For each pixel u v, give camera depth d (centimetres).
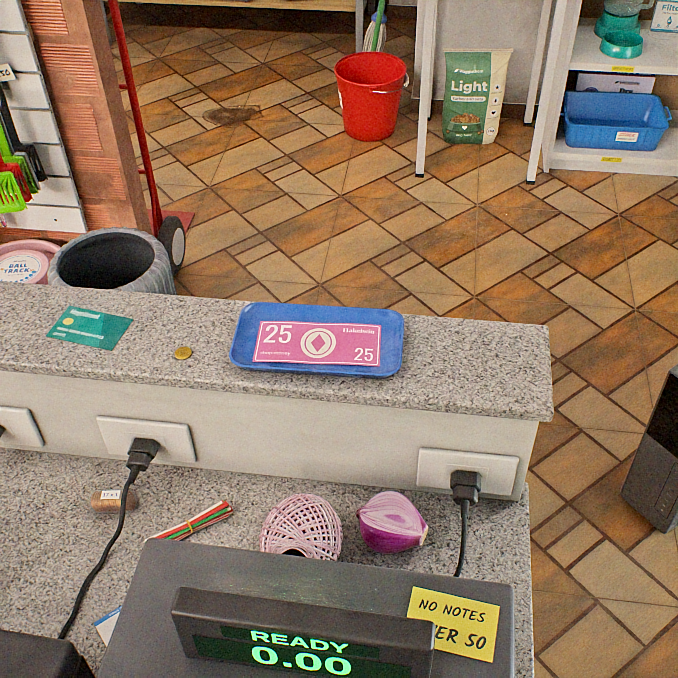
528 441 90.3
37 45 197.0
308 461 98.6
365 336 91.4
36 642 73.3
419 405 86.2
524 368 88.7
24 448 105.0
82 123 210.8
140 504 99.1
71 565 93.4
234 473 102.2
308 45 391.9
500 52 304.2
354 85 309.0
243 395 91.4
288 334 91.8
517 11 309.6
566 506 205.4
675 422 177.6
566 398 230.9
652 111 315.2
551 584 190.3
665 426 180.8
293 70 373.9
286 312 94.3
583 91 316.1
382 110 317.9
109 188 224.8
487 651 66.1
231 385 88.1
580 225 287.9
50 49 197.1
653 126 311.4
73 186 221.9
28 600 90.4
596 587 189.6
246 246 282.1
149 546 73.5
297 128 337.5
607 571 192.5
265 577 71.2
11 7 186.3
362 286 266.3
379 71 331.1
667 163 302.2
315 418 92.5
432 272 270.8
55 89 204.9
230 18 414.9
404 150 324.3
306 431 94.5
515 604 89.3
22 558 94.1
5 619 88.9
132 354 91.1
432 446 93.3
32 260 229.1
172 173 315.0
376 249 279.9
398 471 97.6
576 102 318.6
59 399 96.5
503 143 327.0
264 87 362.8
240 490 100.4
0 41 192.8
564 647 179.6
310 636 59.5
